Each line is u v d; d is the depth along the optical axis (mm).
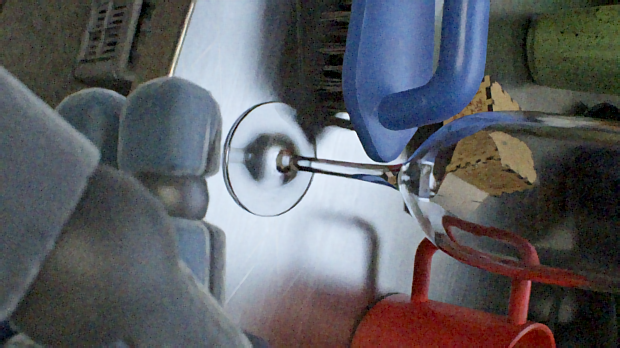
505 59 470
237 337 80
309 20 335
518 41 481
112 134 114
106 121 113
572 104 558
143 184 104
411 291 389
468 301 470
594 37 438
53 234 62
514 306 336
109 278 65
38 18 875
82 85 938
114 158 114
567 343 477
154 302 70
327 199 358
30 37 871
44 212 61
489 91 393
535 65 484
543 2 505
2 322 93
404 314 374
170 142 102
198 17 289
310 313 359
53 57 900
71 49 918
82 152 68
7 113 61
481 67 301
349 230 373
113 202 68
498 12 458
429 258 383
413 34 338
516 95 486
